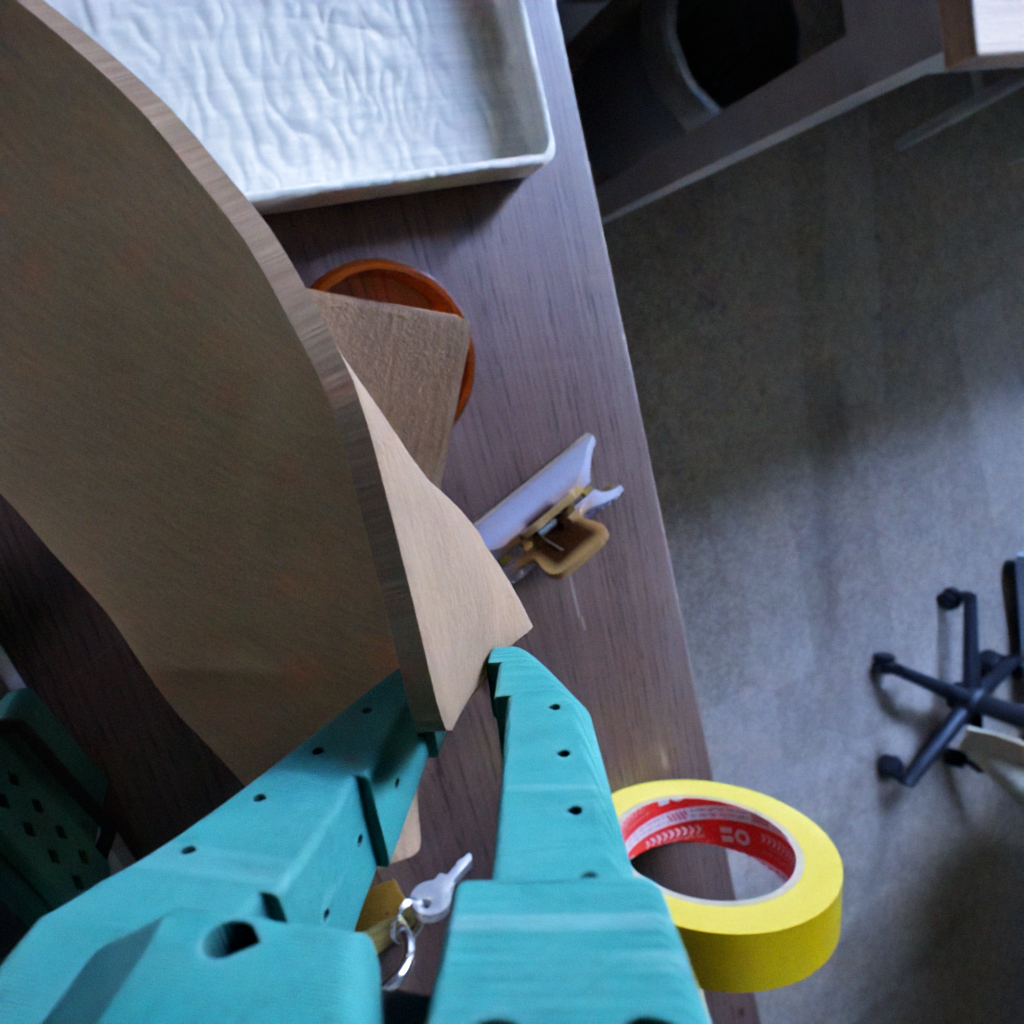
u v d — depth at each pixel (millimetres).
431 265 281
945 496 1761
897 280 1607
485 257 291
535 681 105
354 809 88
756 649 1516
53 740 185
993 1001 2118
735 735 1513
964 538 1813
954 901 1960
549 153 278
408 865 301
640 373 1316
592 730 95
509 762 88
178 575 169
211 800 263
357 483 86
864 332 1574
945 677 1834
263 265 88
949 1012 2011
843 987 1772
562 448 316
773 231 1428
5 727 161
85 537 172
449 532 109
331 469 136
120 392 138
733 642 1484
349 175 260
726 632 1472
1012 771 1192
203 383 129
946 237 1671
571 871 71
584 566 327
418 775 107
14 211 118
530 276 301
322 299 217
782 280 1451
